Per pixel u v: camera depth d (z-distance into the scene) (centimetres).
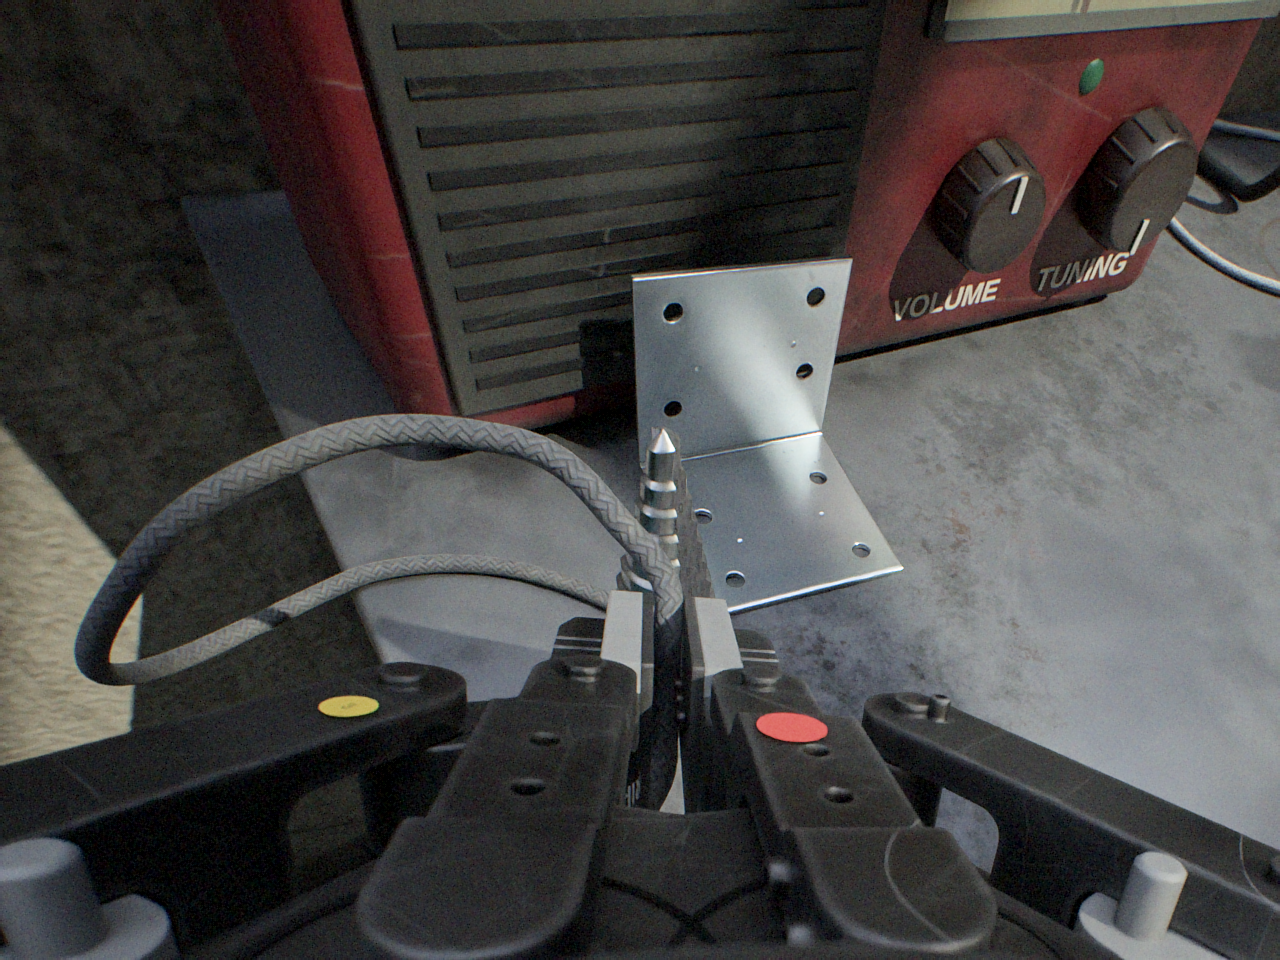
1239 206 41.0
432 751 9.2
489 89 17.4
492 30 16.7
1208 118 29.1
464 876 5.2
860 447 28.5
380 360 22.2
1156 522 30.0
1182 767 25.5
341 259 20.5
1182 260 37.9
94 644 14.8
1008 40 22.9
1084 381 32.6
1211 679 27.3
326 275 23.7
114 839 6.6
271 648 43.1
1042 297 31.9
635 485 25.8
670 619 13.7
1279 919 8.0
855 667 24.6
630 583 16.0
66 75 23.9
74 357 29.3
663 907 6.7
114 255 27.6
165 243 27.9
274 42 16.3
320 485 23.4
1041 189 25.5
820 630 24.9
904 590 26.2
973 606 26.5
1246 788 25.7
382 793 9.3
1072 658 26.4
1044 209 26.3
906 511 27.6
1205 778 25.5
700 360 23.7
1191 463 31.8
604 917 6.5
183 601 38.6
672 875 7.1
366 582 22.2
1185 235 38.2
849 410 29.1
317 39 15.8
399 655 21.7
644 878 7.0
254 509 36.7
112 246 27.4
